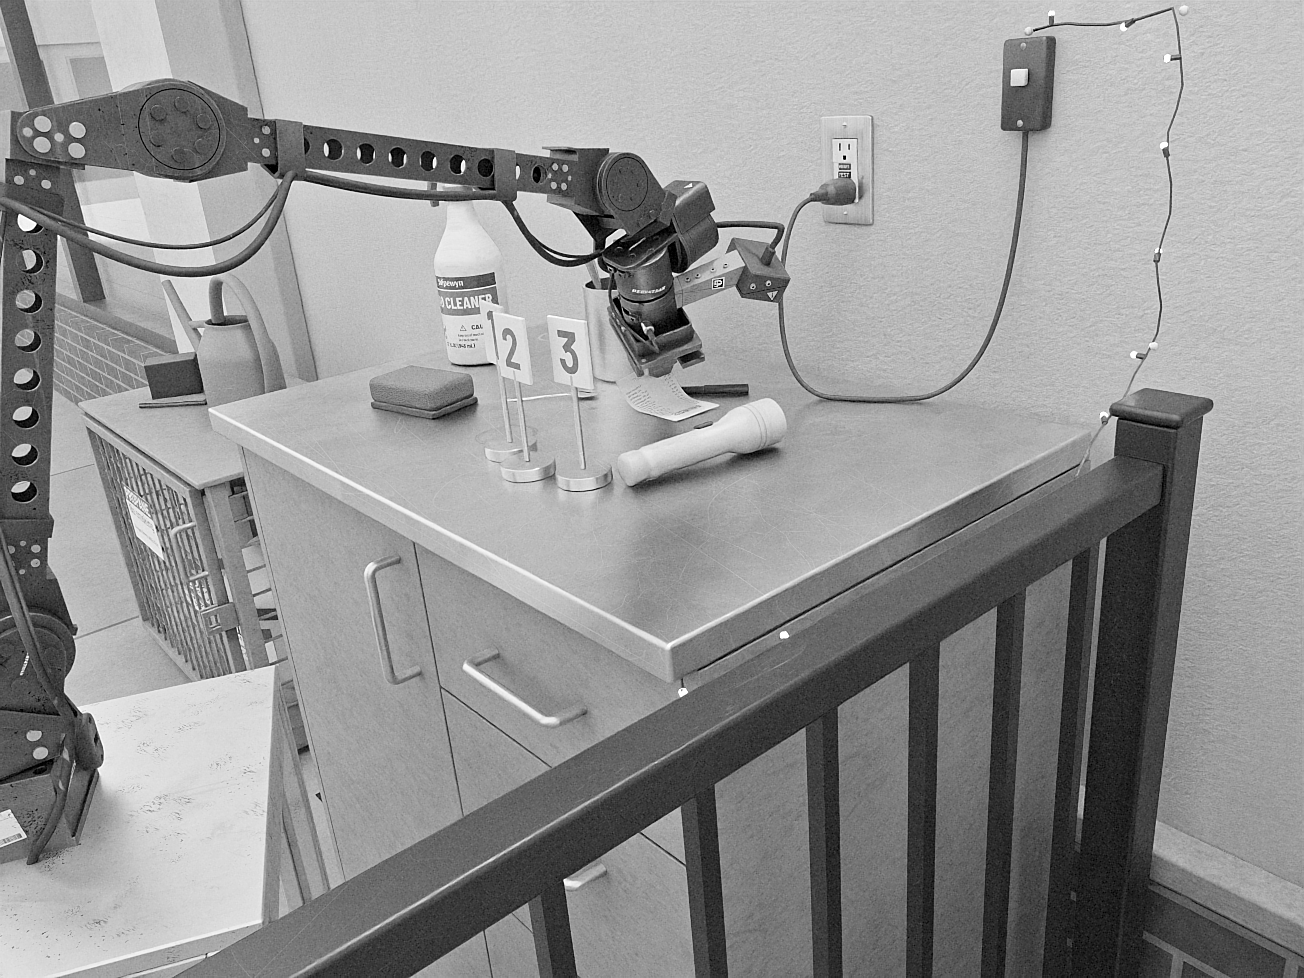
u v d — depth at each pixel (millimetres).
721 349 1418
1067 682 873
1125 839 980
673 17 1303
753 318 1354
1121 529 889
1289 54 820
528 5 1511
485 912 481
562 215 1600
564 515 895
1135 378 992
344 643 1250
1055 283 1025
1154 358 973
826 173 1189
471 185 910
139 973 705
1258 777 1018
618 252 1036
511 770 990
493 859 480
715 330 1416
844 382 1185
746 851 787
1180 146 900
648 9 1332
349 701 1302
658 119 1378
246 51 2268
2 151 711
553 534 860
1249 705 1003
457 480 995
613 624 722
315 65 2067
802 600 759
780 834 810
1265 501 935
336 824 1521
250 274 2540
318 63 2055
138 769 890
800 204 1133
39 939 715
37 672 728
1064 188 989
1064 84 960
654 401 1162
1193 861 1055
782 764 790
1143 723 930
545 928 528
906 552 831
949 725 939
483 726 1009
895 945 970
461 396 1208
